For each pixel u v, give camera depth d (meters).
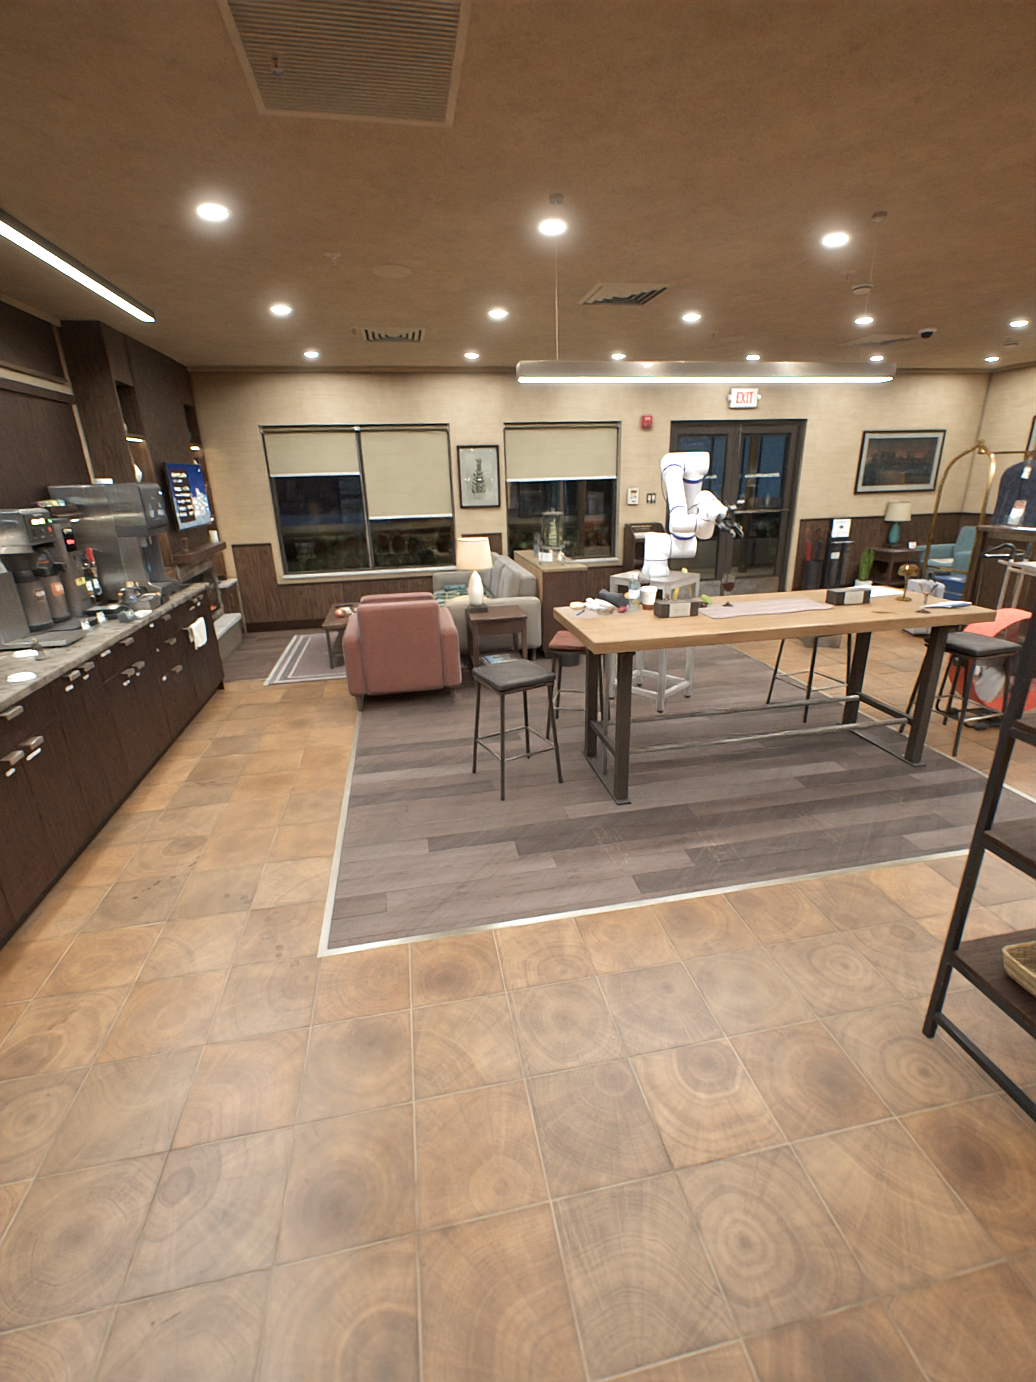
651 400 7.004
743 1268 1.333
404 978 2.126
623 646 2.817
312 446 6.561
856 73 1.782
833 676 5.027
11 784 2.339
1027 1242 1.364
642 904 2.454
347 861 2.782
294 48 1.597
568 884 2.588
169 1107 1.710
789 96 1.885
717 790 3.305
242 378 6.163
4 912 2.239
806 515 7.843
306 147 2.100
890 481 7.900
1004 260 3.497
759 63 1.726
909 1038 1.854
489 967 2.164
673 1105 1.678
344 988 2.092
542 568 5.418
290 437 6.495
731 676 5.094
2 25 1.506
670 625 3.048
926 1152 1.547
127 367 4.642
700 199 2.592
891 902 2.429
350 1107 1.696
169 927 2.400
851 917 2.354
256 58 1.631
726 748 3.795
